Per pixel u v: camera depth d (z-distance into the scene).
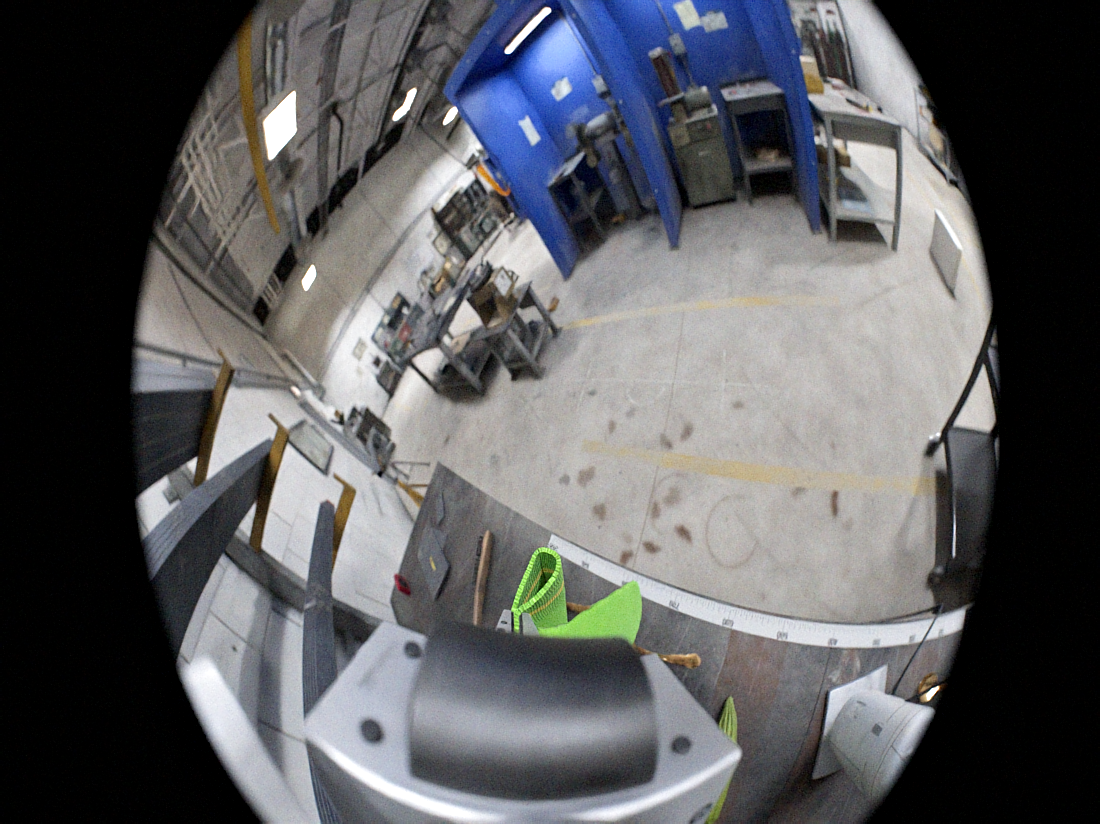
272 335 4.158
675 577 1.096
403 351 3.649
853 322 0.855
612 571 0.458
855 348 0.815
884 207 0.556
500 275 2.082
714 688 0.259
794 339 1.141
